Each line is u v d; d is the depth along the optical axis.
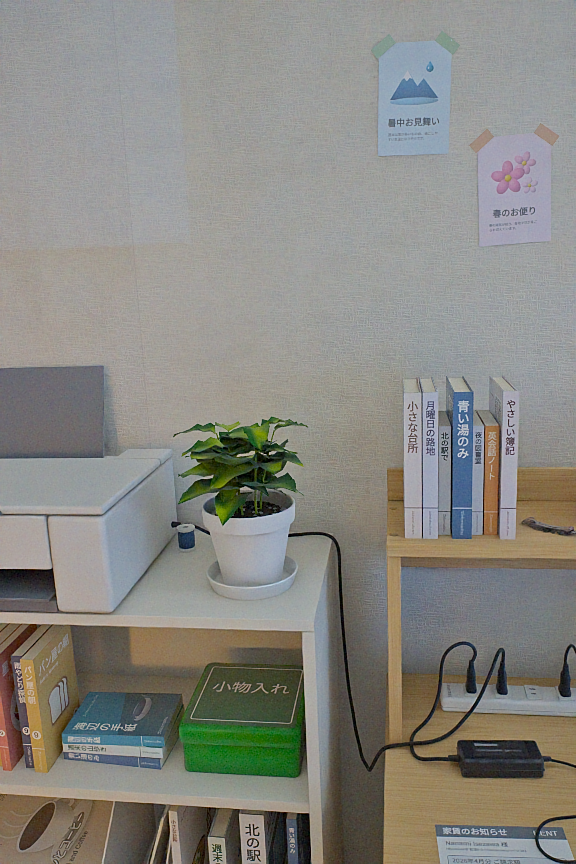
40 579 0.965
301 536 1.151
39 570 0.995
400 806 0.899
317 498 1.177
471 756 0.942
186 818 1.041
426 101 1.023
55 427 1.167
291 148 1.062
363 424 1.139
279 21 1.027
